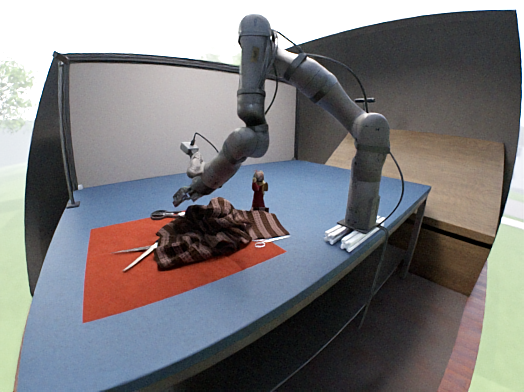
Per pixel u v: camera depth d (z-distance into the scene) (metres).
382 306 1.230
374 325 1.088
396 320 1.100
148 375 0.219
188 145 0.631
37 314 0.250
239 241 0.553
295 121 2.101
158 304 0.351
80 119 0.980
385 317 1.136
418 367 0.768
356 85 2.478
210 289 0.407
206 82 1.443
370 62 2.261
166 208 0.827
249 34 0.472
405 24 1.812
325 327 0.865
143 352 0.249
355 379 0.776
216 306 0.363
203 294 0.391
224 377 0.627
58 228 0.579
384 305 1.237
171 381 0.257
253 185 0.703
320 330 0.850
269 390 0.586
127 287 0.381
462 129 1.655
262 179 0.739
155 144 1.320
